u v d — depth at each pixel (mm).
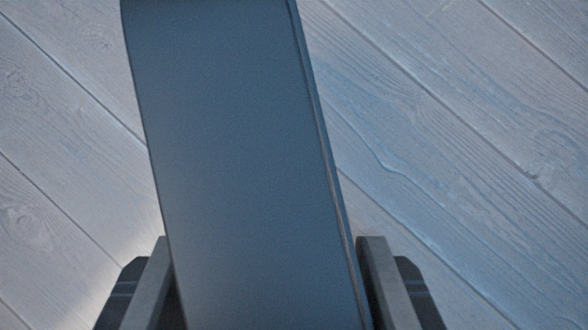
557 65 233
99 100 244
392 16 239
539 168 231
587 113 231
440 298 229
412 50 237
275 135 93
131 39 93
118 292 102
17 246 242
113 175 241
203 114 93
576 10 234
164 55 93
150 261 106
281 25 95
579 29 234
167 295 97
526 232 229
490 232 230
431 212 232
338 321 91
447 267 230
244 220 91
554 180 230
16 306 240
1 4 250
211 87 93
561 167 230
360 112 237
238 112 93
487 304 228
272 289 91
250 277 91
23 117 245
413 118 235
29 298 240
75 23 247
